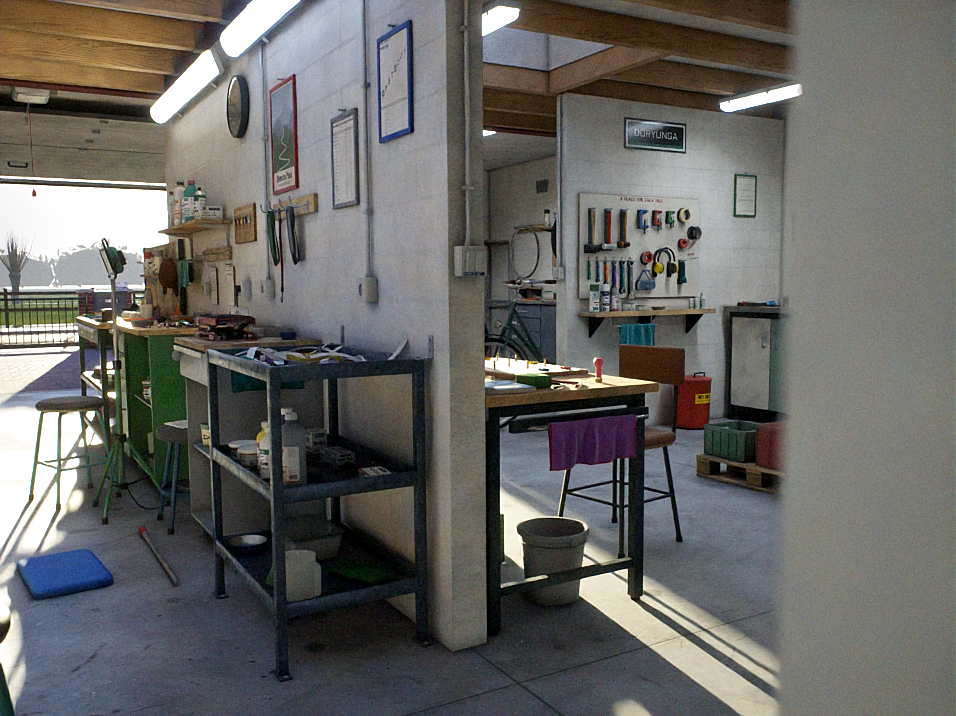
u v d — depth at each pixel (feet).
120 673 7.982
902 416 0.535
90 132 23.959
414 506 8.508
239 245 14.432
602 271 20.110
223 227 14.926
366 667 8.065
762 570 10.670
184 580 10.479
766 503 13.869
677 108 20.962
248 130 13.587
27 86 18.278
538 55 19.075
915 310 0.524
